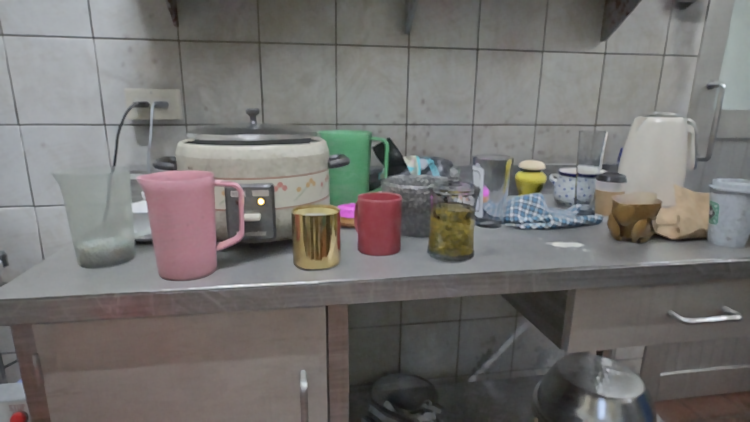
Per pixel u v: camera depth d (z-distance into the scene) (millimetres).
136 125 1157
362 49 1203
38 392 688
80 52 1092
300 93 1204
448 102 1278
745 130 1471
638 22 1314
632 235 888
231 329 699
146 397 704
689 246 879
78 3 1066
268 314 703
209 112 1177
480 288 740
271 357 723
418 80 1249
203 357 703
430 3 1203
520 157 1358
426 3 1201
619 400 1166
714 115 1388
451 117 1291
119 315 650
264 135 782
